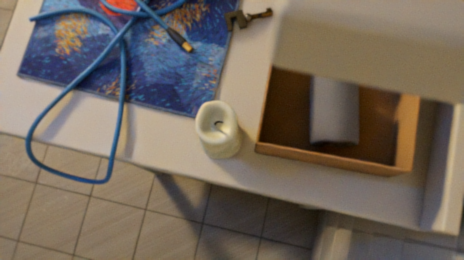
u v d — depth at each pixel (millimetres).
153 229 1382
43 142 528
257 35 542
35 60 545
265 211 1378
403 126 475
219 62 533
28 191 1425
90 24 551
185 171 511
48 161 1443
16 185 1431
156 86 531
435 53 54
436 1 52
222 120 412
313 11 53
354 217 913
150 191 1409
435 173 474
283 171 506
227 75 533
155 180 1414
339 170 504
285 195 501
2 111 536
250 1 552
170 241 1372
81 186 1421
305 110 517
